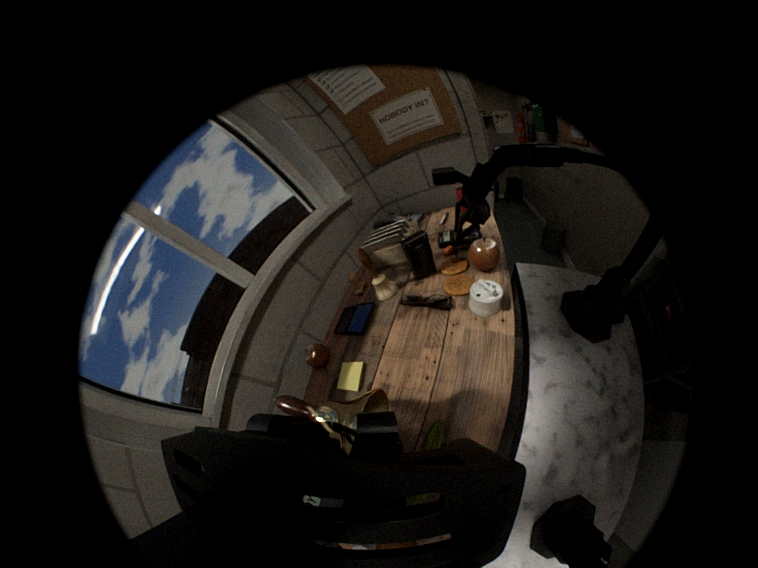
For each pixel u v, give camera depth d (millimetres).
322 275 415
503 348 209
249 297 315
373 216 508
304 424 90
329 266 425
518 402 607
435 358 268
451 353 255
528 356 295
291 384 413
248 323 256
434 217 424
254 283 314
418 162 255
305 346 435
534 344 286
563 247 614
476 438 195
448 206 432
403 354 306
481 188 121
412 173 313
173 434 138
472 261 246
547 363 258
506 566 124
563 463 172
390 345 329
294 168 196
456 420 219
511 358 198
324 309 463
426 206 468
